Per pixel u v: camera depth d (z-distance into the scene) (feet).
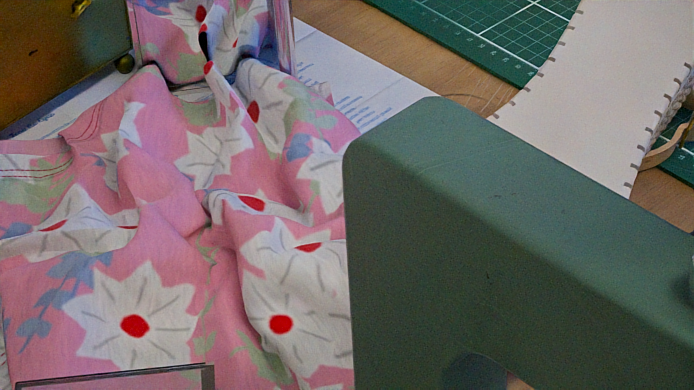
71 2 2.708
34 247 2.427
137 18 2.719
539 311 1.549
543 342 1.571
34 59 2.689
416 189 1.613
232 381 2.189
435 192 1.591
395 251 1.708
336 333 2.234
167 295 2.351
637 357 1.461
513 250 1.532
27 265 2.388
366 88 2.835
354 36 2.977
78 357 2.242
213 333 2.279
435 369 1.770
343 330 2.231
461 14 3.001
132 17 2.716
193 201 2.451
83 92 2.866
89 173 2.570
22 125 2.793
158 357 2.298
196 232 2.447
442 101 1.699
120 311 2.336
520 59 2.871
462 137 1.645
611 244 1.499
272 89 2.688
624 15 2.345
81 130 2.734
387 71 2.875
